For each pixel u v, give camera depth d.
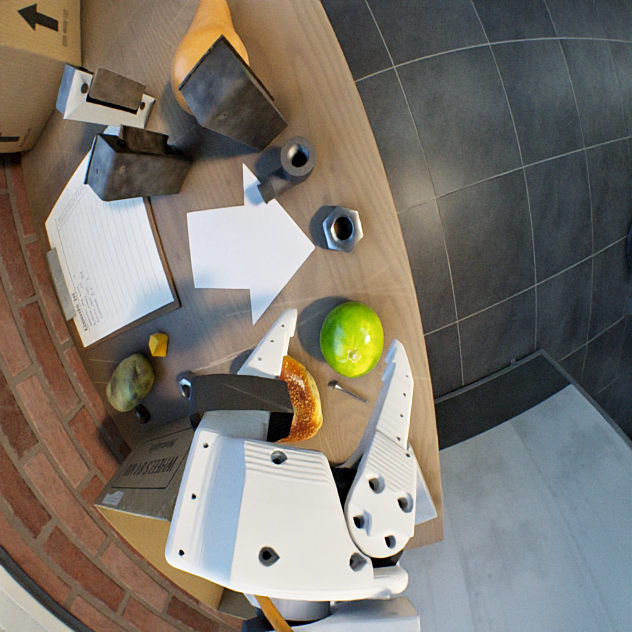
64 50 0.133
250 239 0.216
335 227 0.204
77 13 0.132
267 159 0.193
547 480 0.514
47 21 0.096
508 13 0.526
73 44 0.144
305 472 0.054
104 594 0.225
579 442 0.514
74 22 0.133
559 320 0.910
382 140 0.837
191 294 0.244
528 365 0.942
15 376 0.221
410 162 0.846
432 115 0.770
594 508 0.331
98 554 0.258
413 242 0.942
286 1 0.143
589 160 0.633
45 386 0.278
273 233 0.211
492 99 0.691
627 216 0.632
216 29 0.115
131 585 0.285
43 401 0.265
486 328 0.998
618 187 0.610
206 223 0.217
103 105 0.135
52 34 0.109
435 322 1.030
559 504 0.428
